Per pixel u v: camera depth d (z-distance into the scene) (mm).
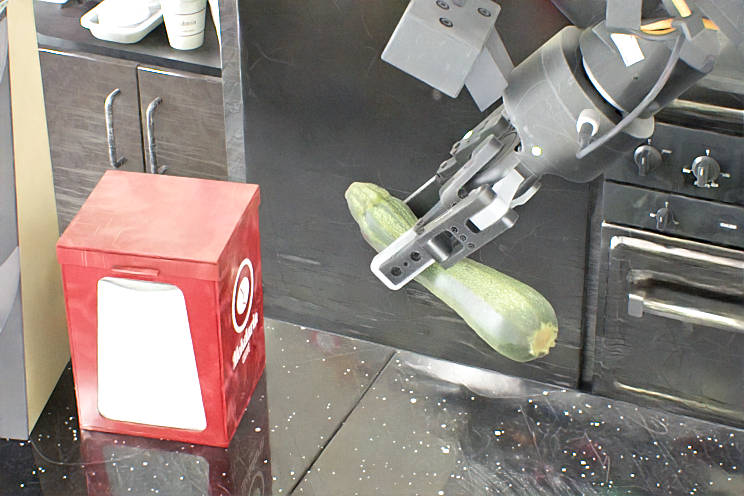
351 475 1265
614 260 2561
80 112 2996
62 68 2966
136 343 1262
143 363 1269
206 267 1216
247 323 1309
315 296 2821
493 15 1033
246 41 2643
